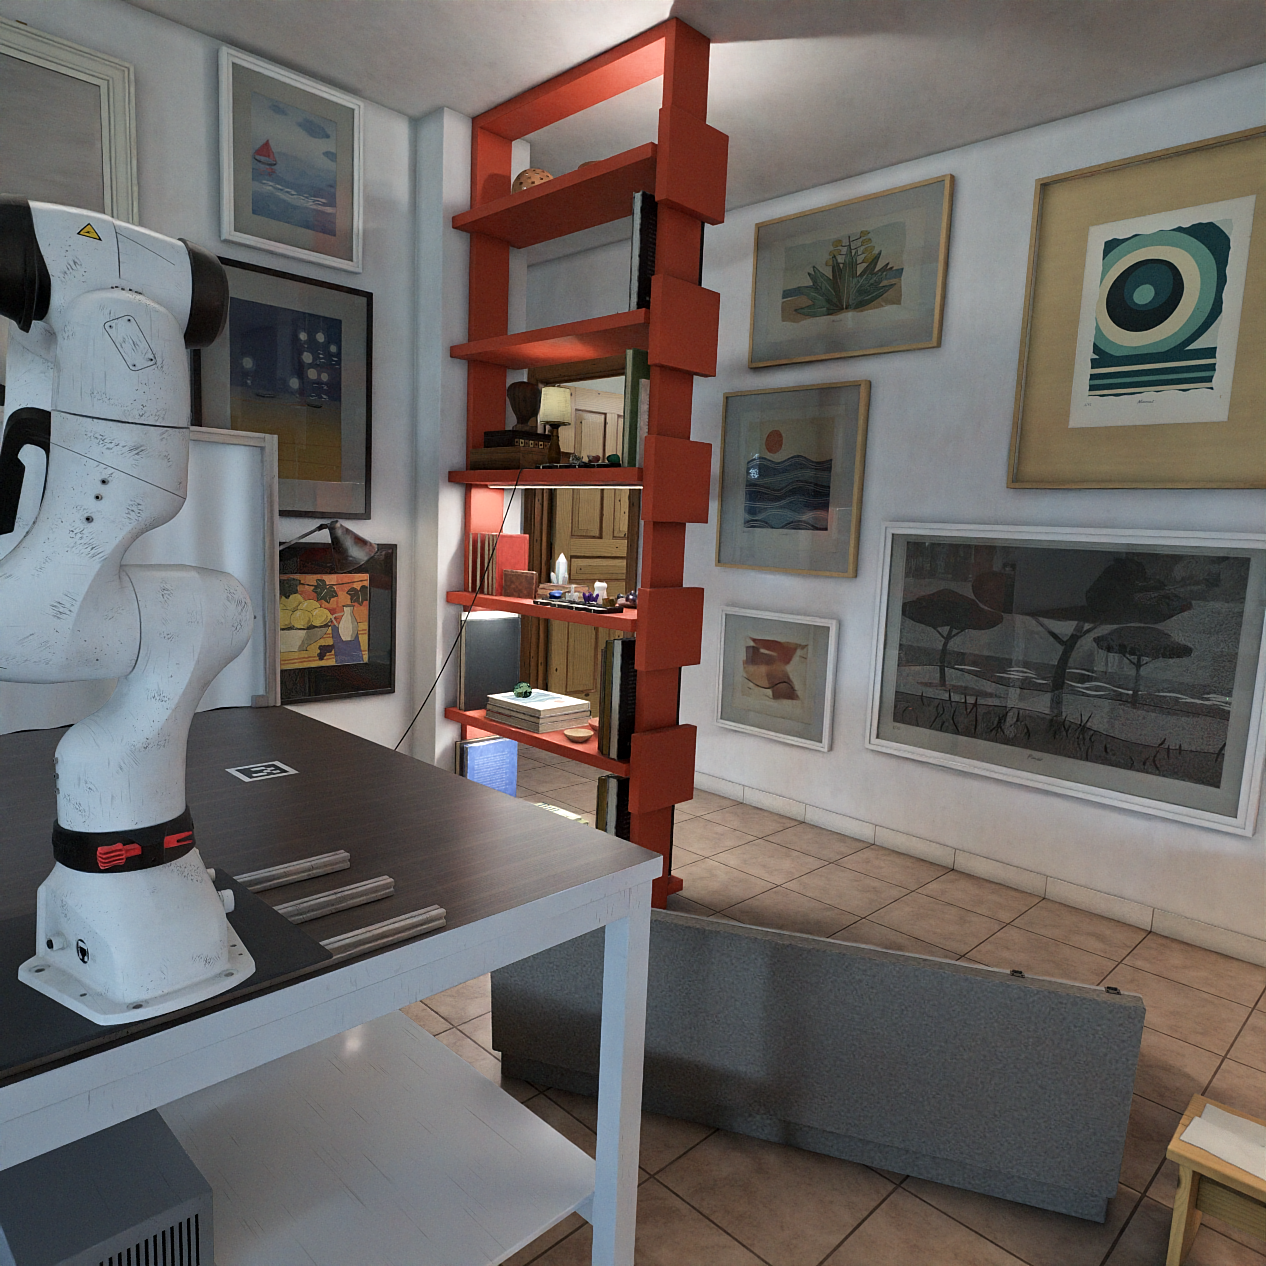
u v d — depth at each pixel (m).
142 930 0.795
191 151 2.671
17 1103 0.723
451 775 1.633
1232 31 2.408
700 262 2.704
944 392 3.293
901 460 3.432
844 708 3.683
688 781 2.839
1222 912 2.767
